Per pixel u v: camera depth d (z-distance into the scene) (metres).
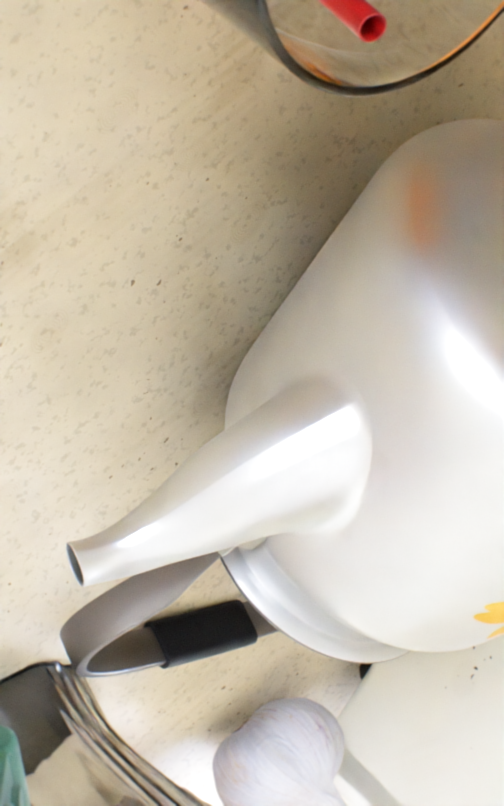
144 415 0.569
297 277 0.580
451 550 0.486
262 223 0.552
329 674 0.757
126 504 0.590
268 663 0.716
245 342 0.582
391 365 0.466
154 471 0.590
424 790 0.713
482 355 0.452
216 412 0.594
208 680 0.692
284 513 0.490
